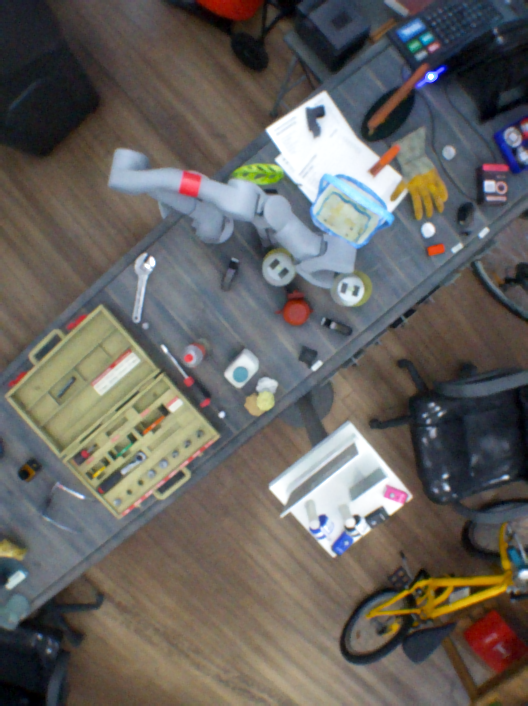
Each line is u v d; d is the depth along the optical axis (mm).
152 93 1945
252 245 1209
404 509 2285
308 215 1198
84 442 1251
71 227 2036
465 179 1186
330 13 1097
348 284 1185
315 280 968
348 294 1189
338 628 2399
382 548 2320
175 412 1249
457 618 2217
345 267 912
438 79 1088
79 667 2432
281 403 1280
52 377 1252
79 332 1233
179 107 1958
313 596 2361
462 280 2101
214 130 1977
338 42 1110
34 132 1700
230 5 1771
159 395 1255
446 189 1191
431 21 1090
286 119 1156
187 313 1235
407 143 1146
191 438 1262
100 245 2052
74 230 2039
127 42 1902
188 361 1017
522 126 1125
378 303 1238
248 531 2292
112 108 1952
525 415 1620
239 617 2377
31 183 1999
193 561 2316
